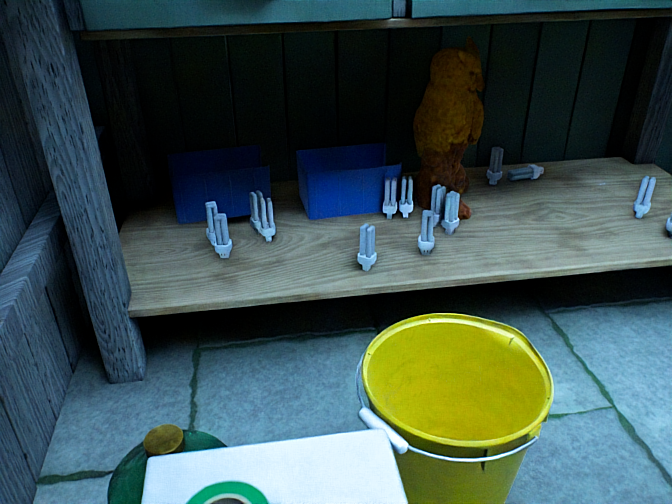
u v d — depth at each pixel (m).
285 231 1.423
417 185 1.517
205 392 1.224
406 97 1.629
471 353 1.021
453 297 1.496
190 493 0.438
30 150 1.129
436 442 0.780
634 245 1.352
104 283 1.119
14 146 1.055
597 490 1.017
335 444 0.475
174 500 0.433
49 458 1.086
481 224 1.442
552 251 1.333
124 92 1.419
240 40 1.488
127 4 0.871
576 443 1.103
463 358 1.031
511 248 1.346
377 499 0.432
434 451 0.803
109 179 1.622
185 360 1.307
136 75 1.494
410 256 1.322
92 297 1.130
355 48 1.541
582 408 1.176
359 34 1.524
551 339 1.355
